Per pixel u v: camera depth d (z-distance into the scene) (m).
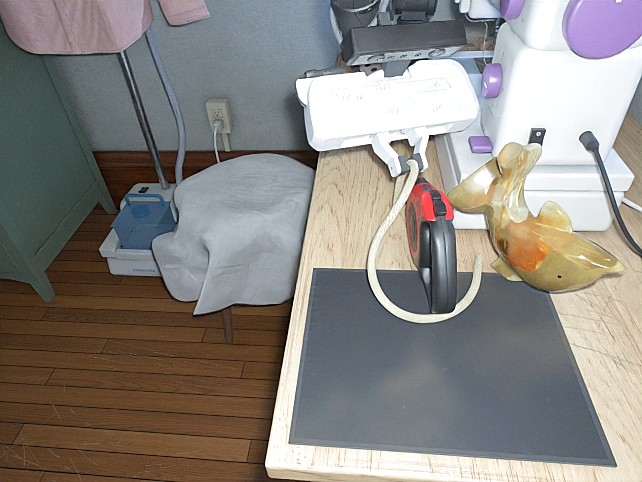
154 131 1.716
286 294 1.229
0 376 1.337
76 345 1.408
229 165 1.253
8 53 1.356
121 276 1.633
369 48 0.436
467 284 0.486
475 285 0.474
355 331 0.448
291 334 0.454
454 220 0.545
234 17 1.422
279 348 1.356
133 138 1.745
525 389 0.391
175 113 1.519
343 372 0.413
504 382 0.397
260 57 1.495
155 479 1.089
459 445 0.358
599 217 0.519
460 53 0.785
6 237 1.369
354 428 0.373
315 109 0.479
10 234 1.367
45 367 1.353
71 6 1.117
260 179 1.200
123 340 1.413
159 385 1.284
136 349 1.384
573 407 0.376
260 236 1.072
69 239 1.814
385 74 0.491
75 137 1.675
